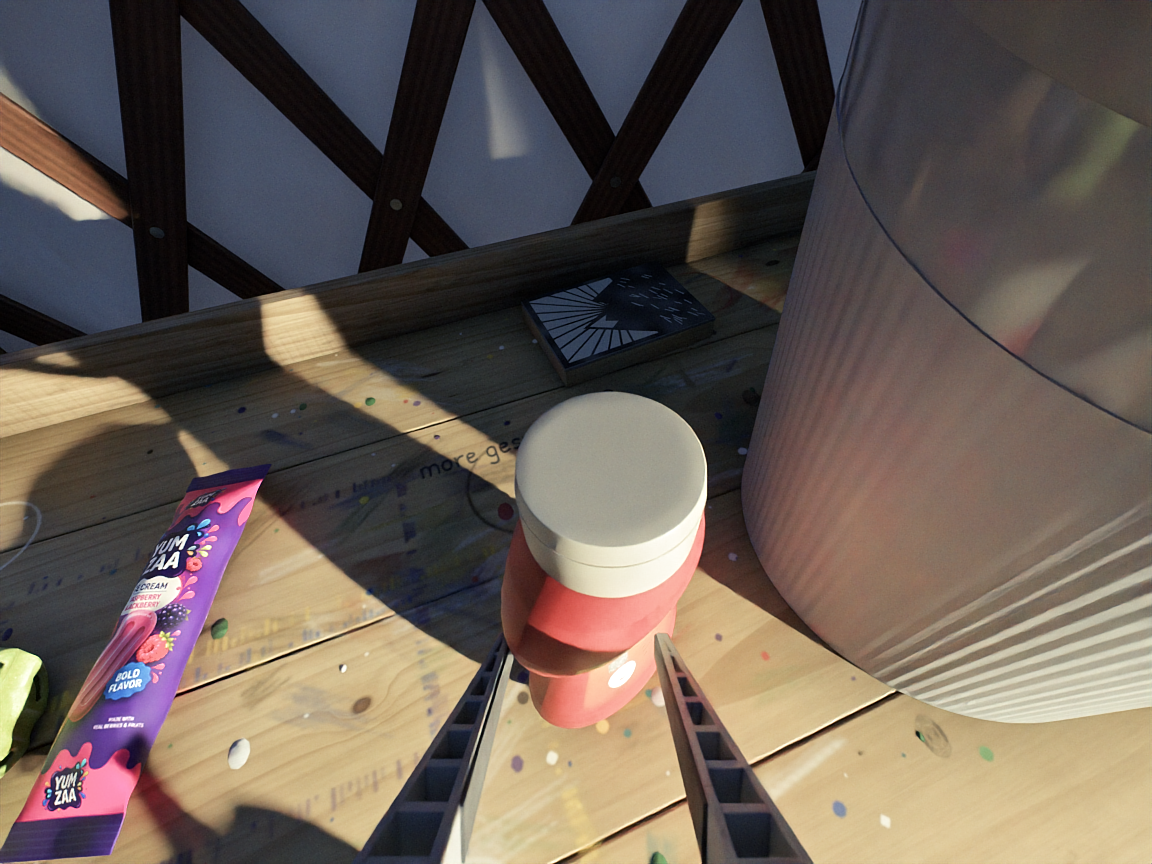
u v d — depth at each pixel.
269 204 0.680
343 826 0.228
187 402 0.408
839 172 0.161
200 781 0.241
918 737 0.242
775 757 0.240
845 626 0.246
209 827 0.230
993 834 0.219
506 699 0.259
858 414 0.174
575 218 0.725
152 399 0.411
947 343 0.133
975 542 0.158
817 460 0.208
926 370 0.142
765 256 0.516
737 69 0.633
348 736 0.251
